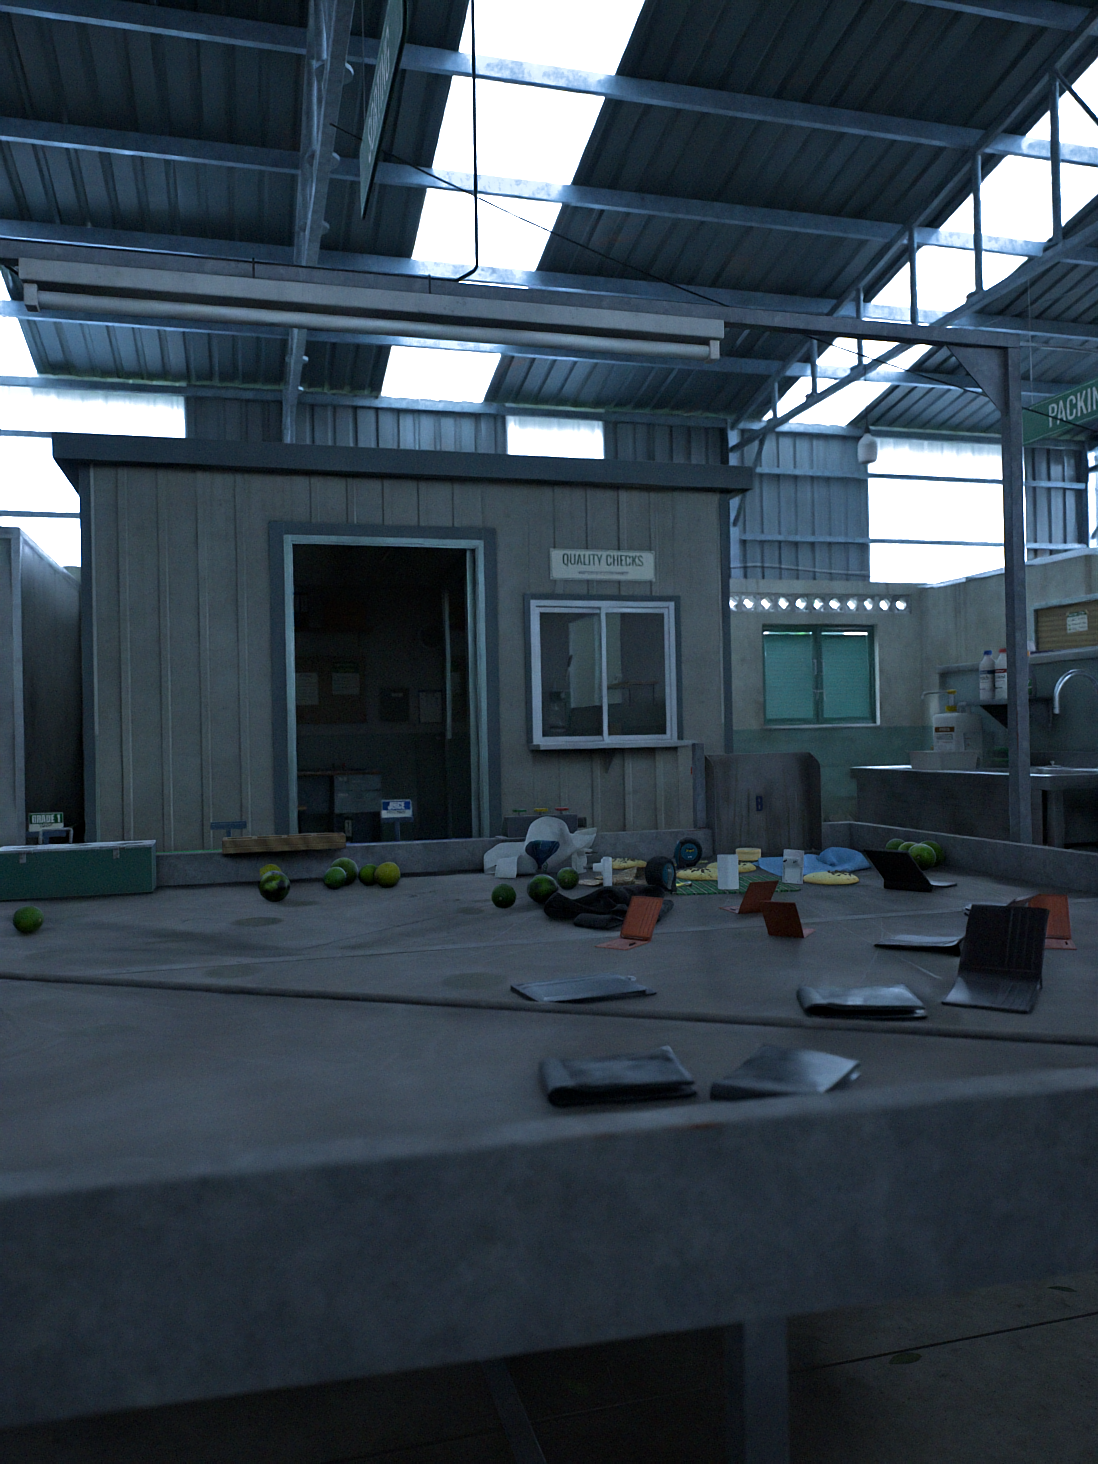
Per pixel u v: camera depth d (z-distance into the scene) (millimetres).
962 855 2368
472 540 5927
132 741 5465
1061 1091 717
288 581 5664
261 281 1826
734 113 6976
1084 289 9483
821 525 11576
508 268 8565
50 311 8577
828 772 11418
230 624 5598
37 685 7483
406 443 10399
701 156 7518
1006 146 7497
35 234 7651
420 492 5861
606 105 6996
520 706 6003
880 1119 689
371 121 3441
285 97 6738
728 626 6333
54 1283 586
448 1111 900
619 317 1996
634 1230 654
